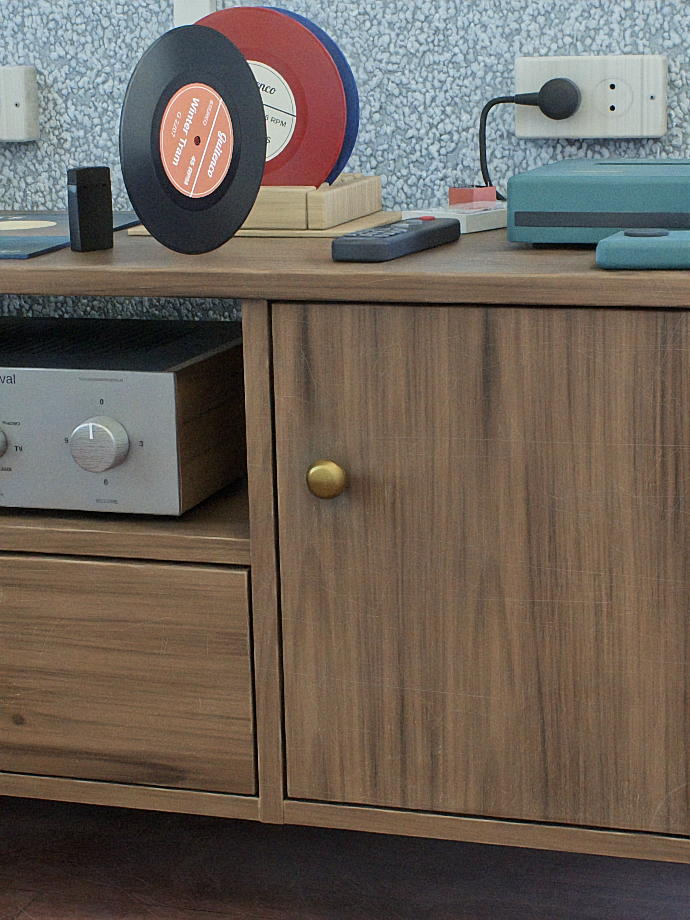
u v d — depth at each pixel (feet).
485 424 4.780
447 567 4.885
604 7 6.006
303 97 5.527
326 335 4.852
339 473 4.833
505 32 6.109
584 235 5.030
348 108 5.615
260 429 4.955
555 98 5.926
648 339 4.621
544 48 6.084
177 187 5.065
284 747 5.145
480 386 4.764
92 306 6.713
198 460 5.260
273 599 5.042
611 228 5.004
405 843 6.028
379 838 6.069
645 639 4.774
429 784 5.021
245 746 5.153
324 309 4.840
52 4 6.530
